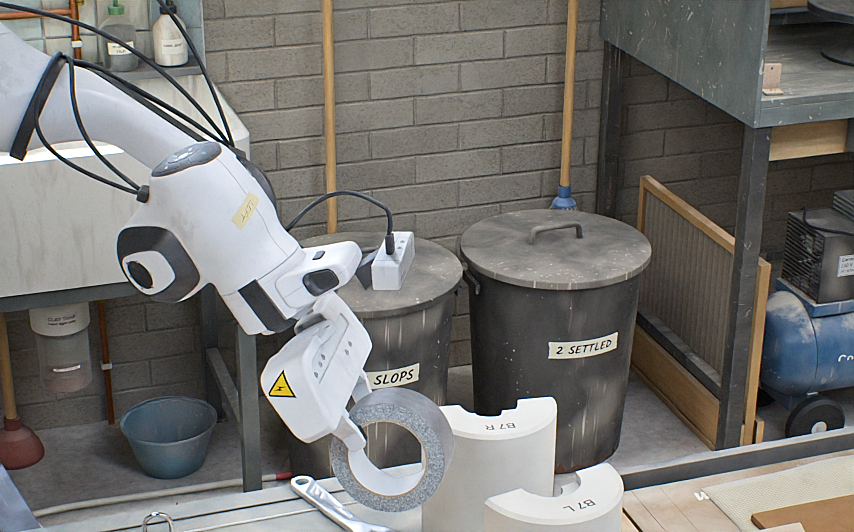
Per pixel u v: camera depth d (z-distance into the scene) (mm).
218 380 3448
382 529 1709
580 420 3395
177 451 3358
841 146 3259
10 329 3490
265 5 3392
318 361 1408
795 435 3484
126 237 1432
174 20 1508
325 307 1480
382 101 3577
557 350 3299
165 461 3372
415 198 3706
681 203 3618
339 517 1736
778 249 4087
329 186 3540
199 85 3270
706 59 3200
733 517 1743
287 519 1750
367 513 1763
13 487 1934
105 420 3660
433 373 3247
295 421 1366
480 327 3387
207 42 3381
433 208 3733
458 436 1603
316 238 3417
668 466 1820
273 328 1399
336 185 3622
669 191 3692
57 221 2864
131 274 1445
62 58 1502
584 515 1457
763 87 3144
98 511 3293
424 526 1696
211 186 1363
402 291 3149
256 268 1382
